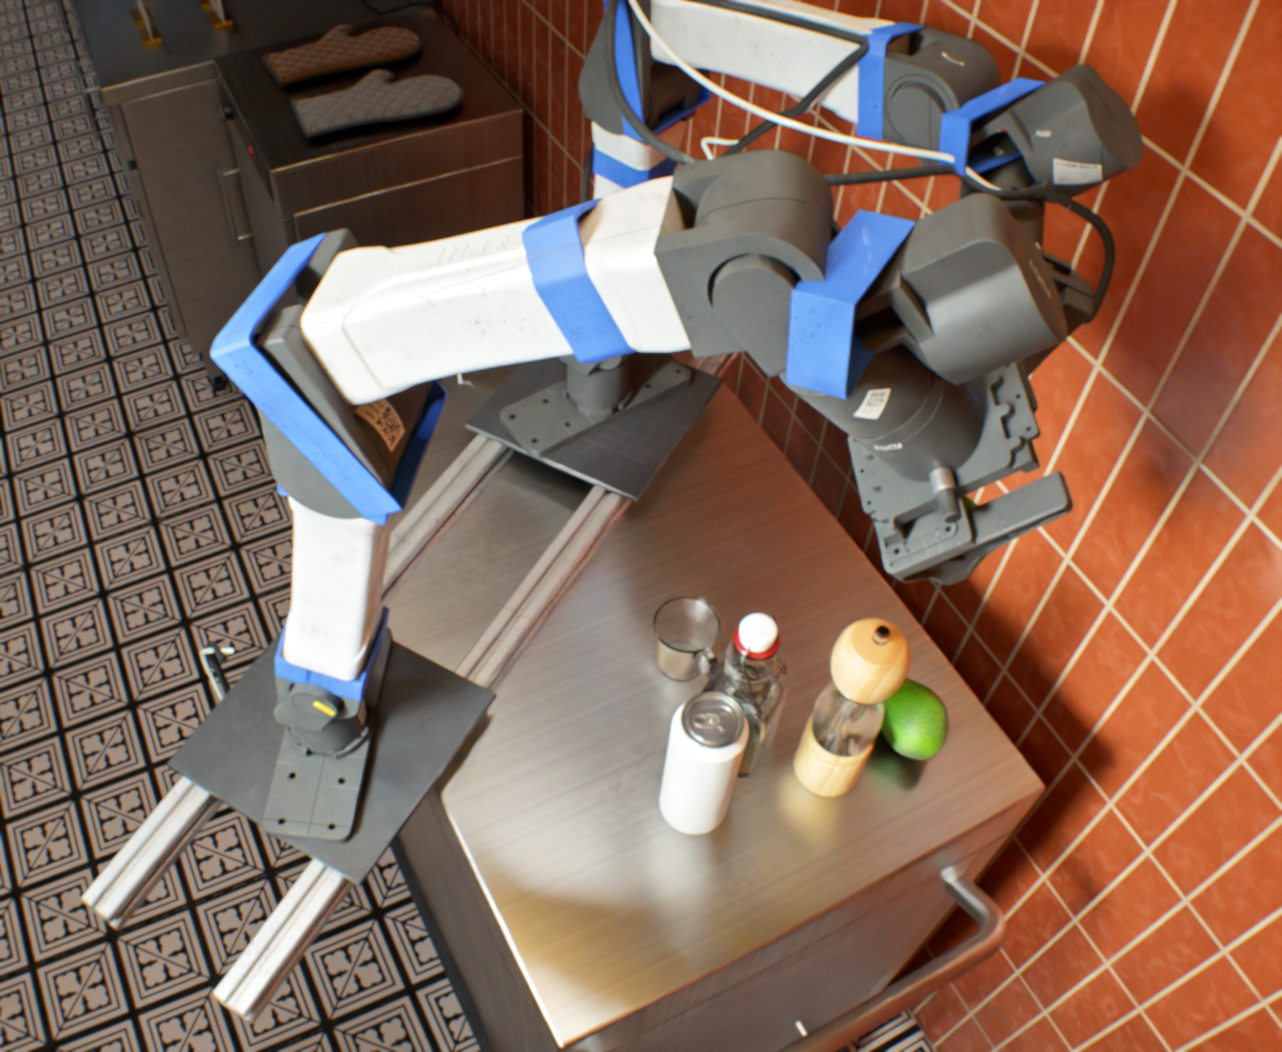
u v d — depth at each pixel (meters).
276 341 0.499
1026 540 1.149
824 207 0.460
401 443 0.588
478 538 1.072
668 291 0.454
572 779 0.915
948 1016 1.681
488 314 0.493
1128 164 0.626
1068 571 1.102
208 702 2.136
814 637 1.016
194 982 1.784
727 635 1.013
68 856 1.911
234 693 0.908
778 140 1.310
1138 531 0.991
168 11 2.217
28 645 2.194
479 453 1.108
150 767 2.039
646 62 0.783
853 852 0.882
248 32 2.151
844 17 0.712
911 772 0.930
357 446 0.546
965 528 0.547
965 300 0.444
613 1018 0.790
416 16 2.164
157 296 2.916
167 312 2.875
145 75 2.033
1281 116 0.712
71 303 2.890
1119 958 1.219
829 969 1.057
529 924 0.834
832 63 0.701
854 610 1.037
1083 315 0.629
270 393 0.519
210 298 2.469
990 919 0.978
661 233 0.454
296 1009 1.769
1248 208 0.766
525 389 1.153
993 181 0.676
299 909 0.805
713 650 1.002
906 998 0.924
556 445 1.095
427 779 0.869
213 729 0.886
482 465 1.091
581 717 0.953
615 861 0.870
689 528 1.092
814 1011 1.230
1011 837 1.357
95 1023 1.723
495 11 1.972
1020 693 1.246
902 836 0.892
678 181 0.472
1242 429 0.843
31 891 1.862
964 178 0.659
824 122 1.214
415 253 0.513
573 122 1.834
